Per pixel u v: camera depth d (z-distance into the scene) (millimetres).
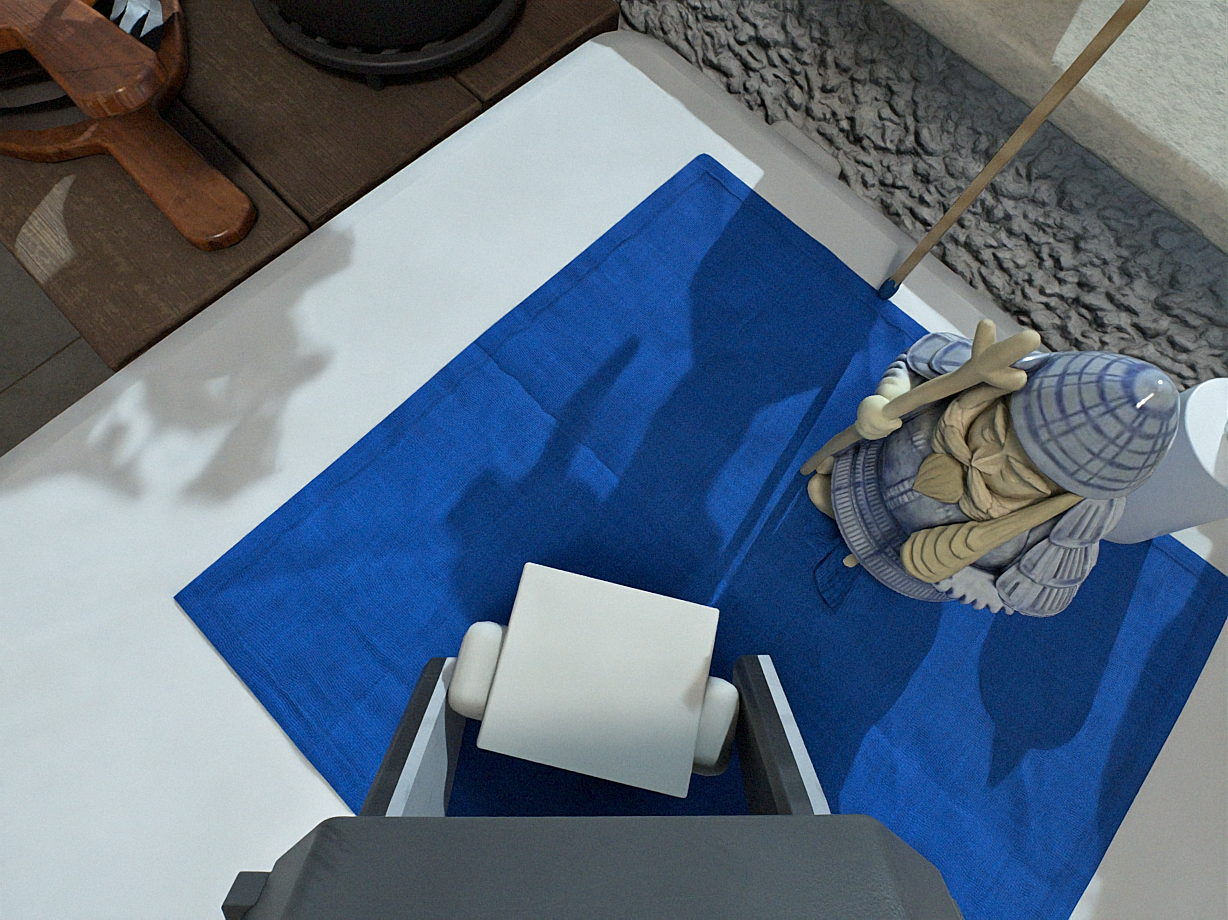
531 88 318
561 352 273
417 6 349
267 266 279
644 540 251
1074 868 227
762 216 302
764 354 280
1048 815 232
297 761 220
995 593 195
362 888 101
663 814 223
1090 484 157
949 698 242
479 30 386
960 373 172
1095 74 271
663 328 280
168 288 342
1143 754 241
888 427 196
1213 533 272
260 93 385
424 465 254
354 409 260
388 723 225
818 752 232
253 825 214
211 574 236
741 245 297
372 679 229
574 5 426
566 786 224
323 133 380
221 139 381
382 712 226
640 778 153
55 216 350
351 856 106
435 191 294
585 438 263
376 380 264
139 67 269
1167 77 275
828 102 389
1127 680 249
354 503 248
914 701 240
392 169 380
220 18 401
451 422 260
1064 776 237
